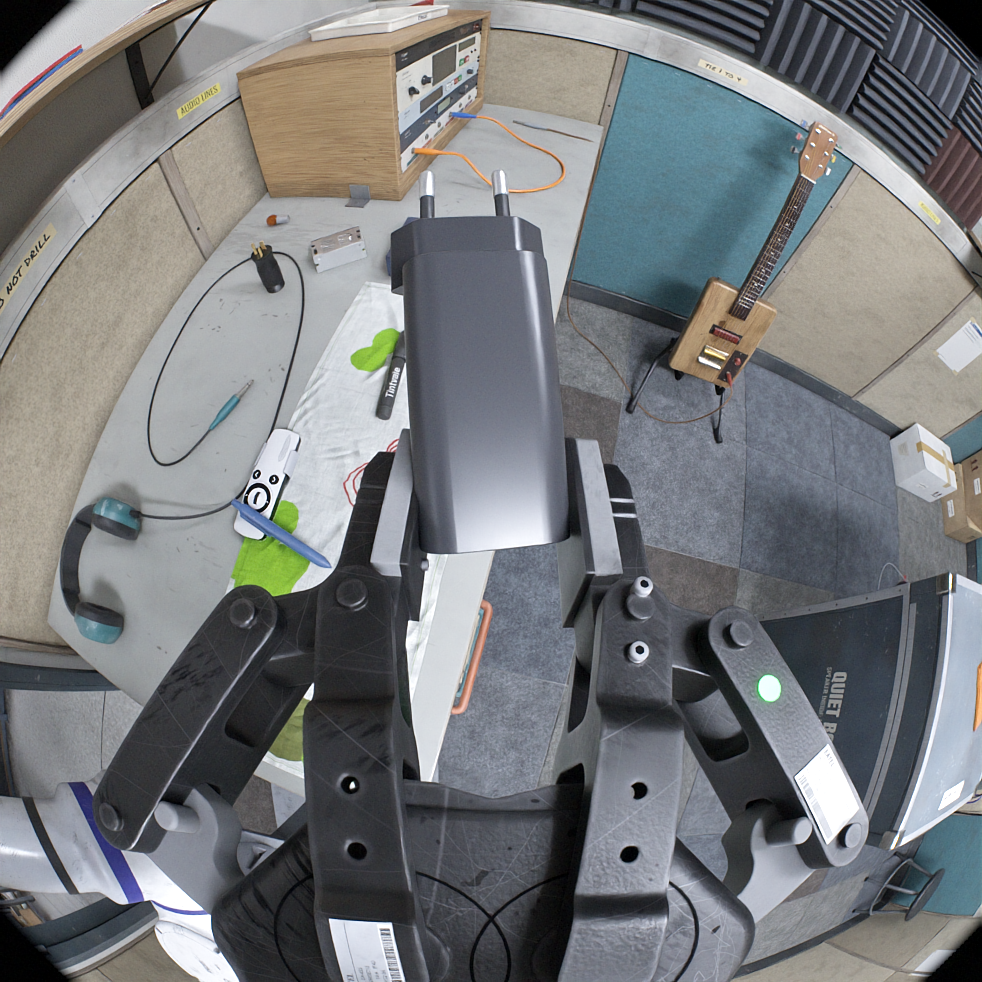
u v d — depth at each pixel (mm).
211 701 51
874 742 521
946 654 424
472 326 76
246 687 57
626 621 66
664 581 1249
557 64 703
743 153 780
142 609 417
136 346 523
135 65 180
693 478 1364
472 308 76
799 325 1273
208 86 344
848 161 611
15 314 235
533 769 1053
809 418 1503
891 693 537
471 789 1022
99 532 438
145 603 420
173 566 440
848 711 645
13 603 309
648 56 600
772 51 431
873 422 1523
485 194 681
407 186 659
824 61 356
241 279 586
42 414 350
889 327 1042
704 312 1080
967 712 381
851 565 1311
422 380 77
